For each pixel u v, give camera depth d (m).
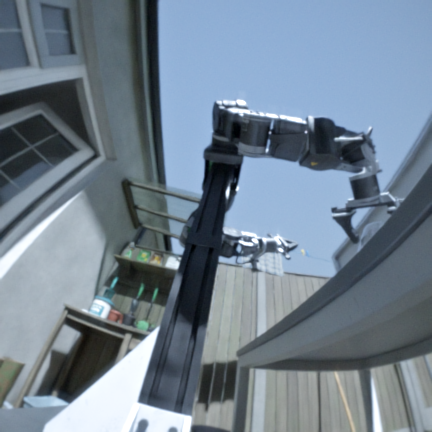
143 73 1.604
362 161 0.290
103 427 0.120
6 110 1.883
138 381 0.159
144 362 0.175
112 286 1.696
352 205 0.345
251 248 0.602
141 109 1.956
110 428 0.121
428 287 0.116
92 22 0.913
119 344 1.389
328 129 0.295
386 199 0.280
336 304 0.230
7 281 0.750
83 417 0.123
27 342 0.853
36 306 0.952
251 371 1.318
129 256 1.952
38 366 0.821
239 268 2.107
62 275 1.199
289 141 0.301
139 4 1.152
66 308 1.145
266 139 0.323
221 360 1.382
